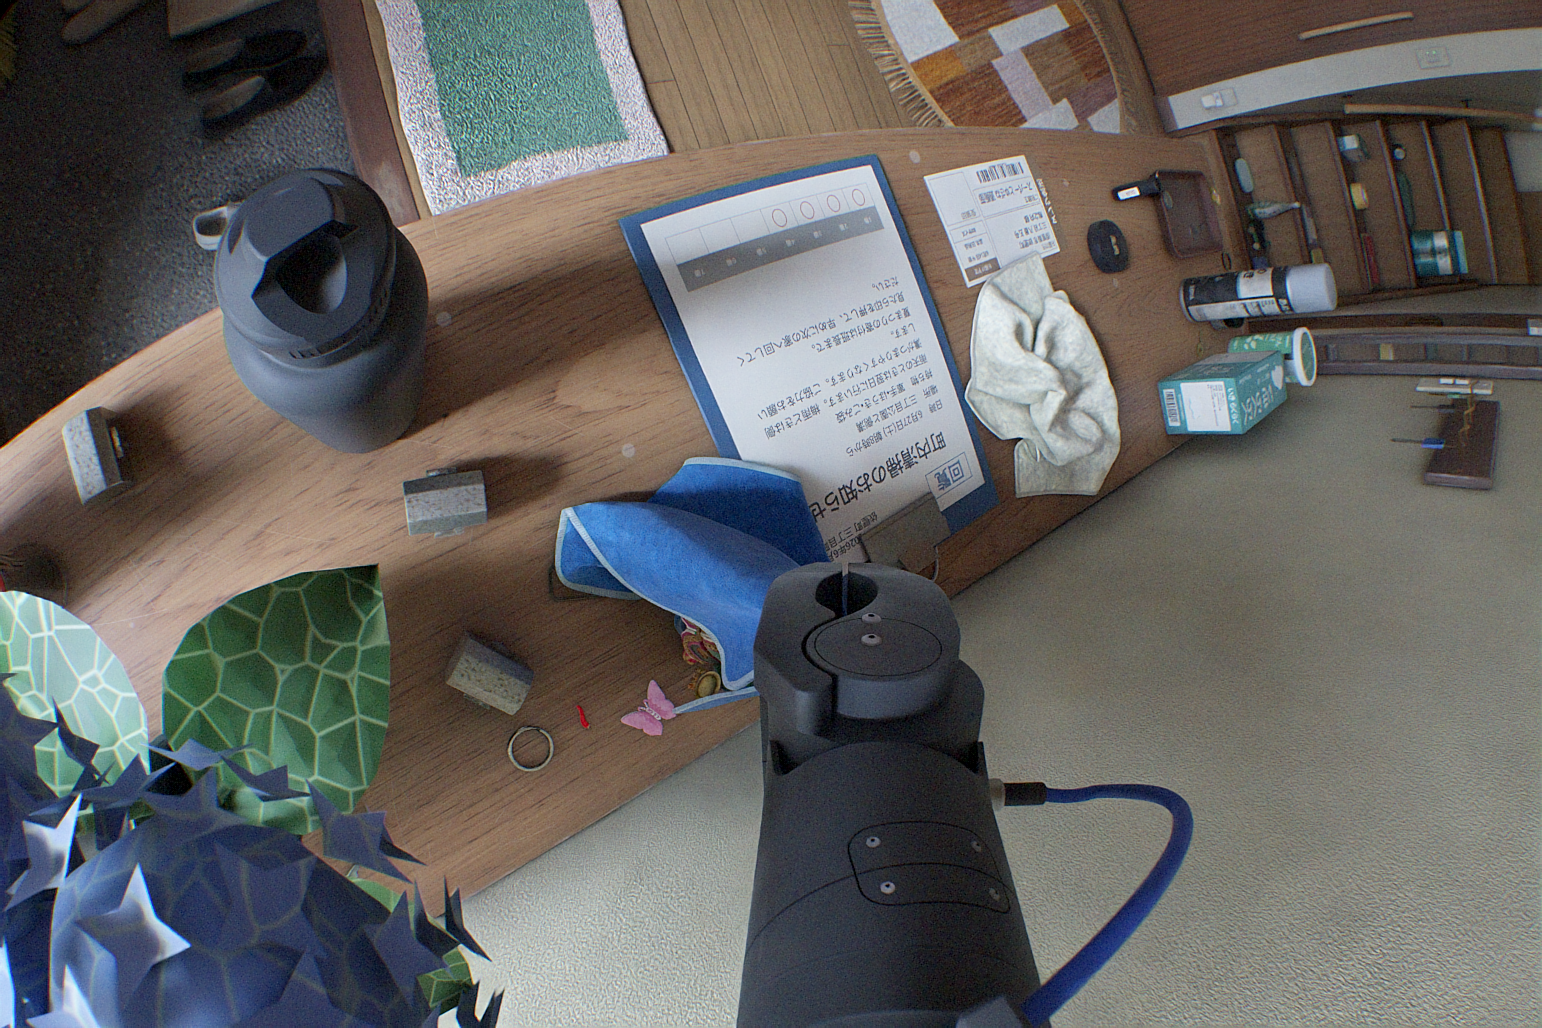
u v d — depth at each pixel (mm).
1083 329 587
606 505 389
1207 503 595
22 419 684
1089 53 1826
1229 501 582
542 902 380
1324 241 2202
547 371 378
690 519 383
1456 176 1849
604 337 393
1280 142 1954
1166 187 693
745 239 425
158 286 818
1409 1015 153
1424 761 242
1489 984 142
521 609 395
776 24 1237
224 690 147
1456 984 150
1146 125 2055
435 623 366
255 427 288
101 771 138
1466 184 1827
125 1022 50
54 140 548
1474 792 211
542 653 406
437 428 349
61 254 654
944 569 577
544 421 383
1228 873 247
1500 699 243
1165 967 221
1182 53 1866
